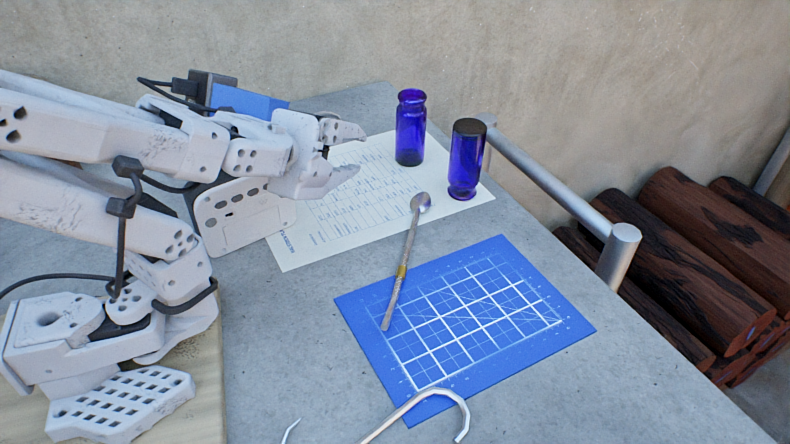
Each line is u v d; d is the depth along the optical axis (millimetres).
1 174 222
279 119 401
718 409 393
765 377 1399
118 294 294
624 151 1212
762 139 1539
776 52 1274
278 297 459
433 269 486
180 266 325
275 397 389
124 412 339
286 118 398
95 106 267
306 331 433
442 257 498
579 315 451
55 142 229
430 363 412
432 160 617
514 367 411
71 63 565
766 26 1183
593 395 398
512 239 522
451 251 507
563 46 910
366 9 691
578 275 489
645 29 987
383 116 687
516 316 448
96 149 245
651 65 1063
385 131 661
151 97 309
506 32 831
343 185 577
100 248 495
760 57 1252
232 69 655
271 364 409
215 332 407
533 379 407
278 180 406
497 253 504
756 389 1373
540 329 439
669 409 392
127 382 359
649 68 1066
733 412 392
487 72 862
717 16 1073
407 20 731
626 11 934
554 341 431
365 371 407
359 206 552
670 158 1340
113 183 316
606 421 383
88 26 553
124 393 351
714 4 1045
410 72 788
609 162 1210
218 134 307
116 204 257
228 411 379
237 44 639
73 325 324
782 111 1489
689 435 377
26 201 235
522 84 917
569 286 479
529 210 1168
